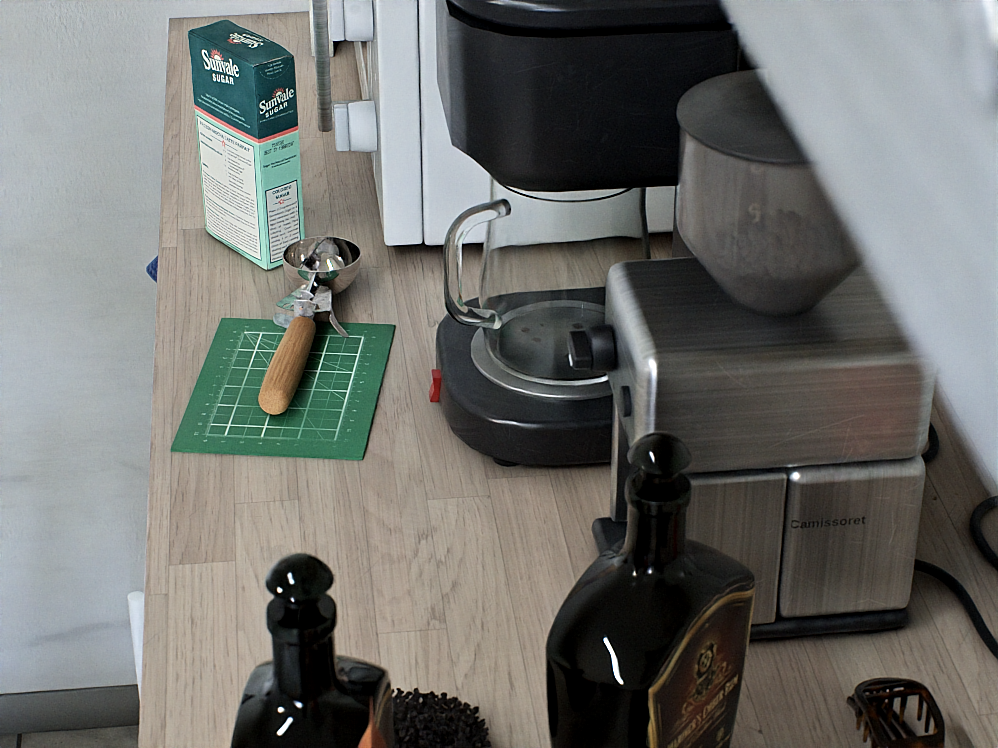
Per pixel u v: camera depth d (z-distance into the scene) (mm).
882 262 285
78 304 2272
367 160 1832
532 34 1259
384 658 1253
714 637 1088
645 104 1283
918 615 1286
